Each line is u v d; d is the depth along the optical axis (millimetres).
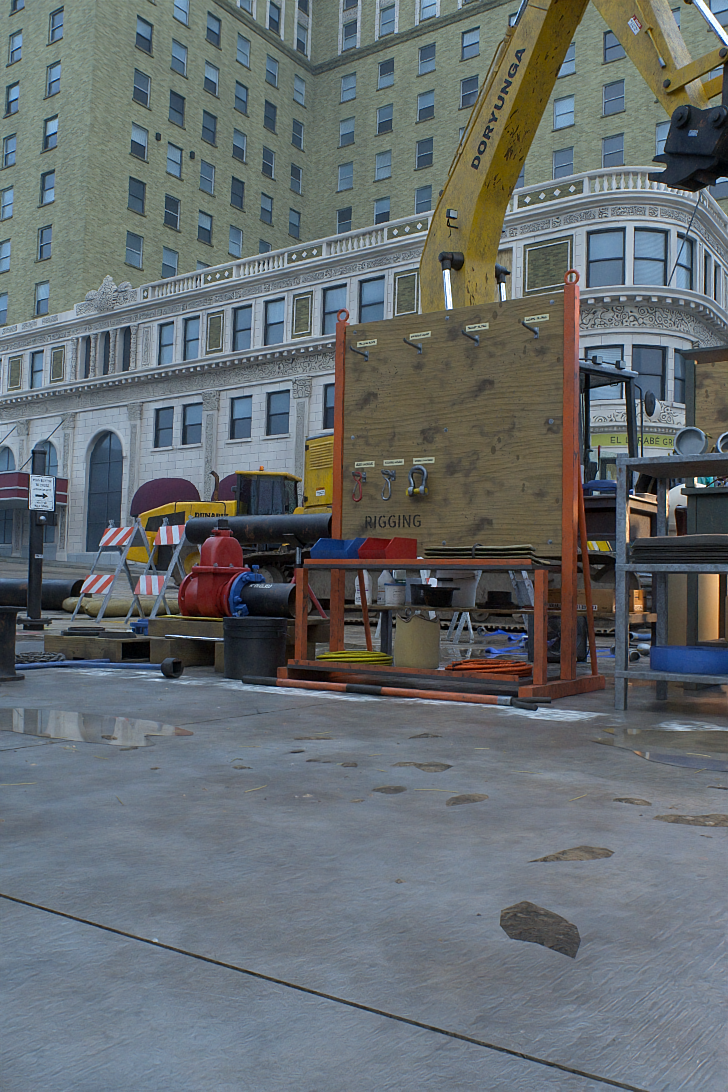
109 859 1532
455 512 4390
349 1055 906
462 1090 846
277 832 1721
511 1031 961
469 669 3934
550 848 1647
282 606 4867
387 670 4088
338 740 2756
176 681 4294
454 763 2429
